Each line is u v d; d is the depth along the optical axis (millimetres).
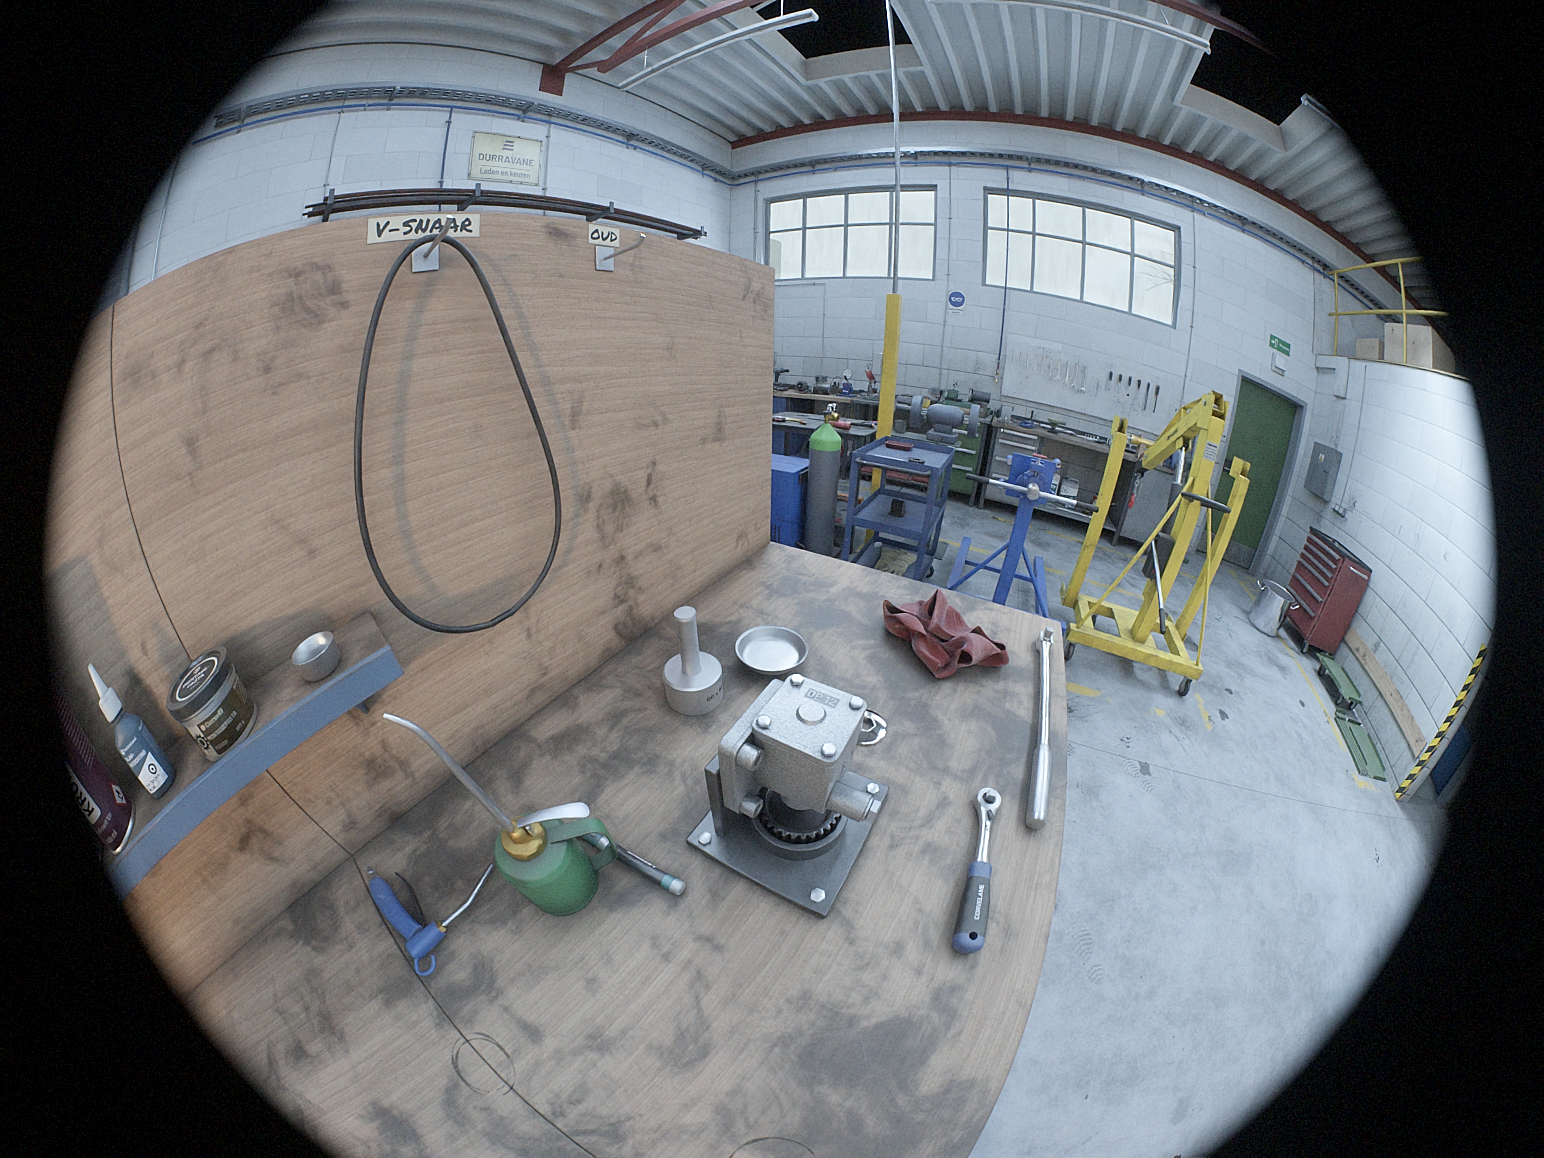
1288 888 477
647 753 483
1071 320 3122
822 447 2230
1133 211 2145
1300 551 2078
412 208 1553
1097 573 2784
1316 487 1735
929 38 1414
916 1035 204
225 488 144
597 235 386
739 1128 135
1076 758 1368
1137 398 3027
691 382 625
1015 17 815
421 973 189
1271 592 1850
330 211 971
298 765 225
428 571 352
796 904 322
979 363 3851
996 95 1984
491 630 437
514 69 1356
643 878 343
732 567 893
